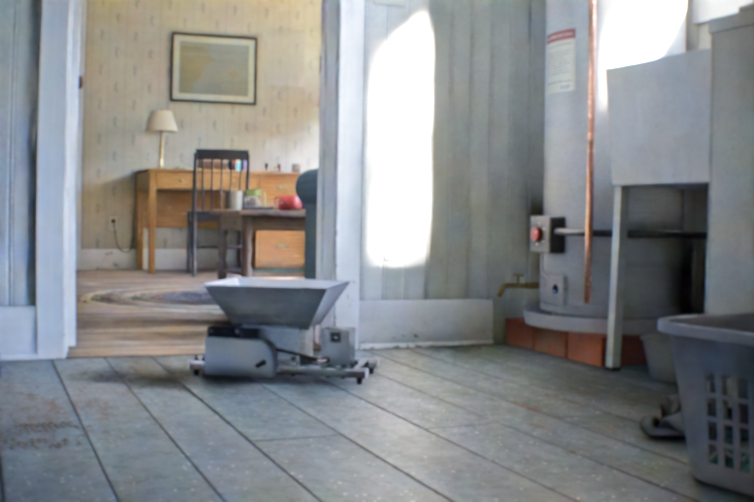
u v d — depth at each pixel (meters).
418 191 3.309
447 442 1.910
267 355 2.549
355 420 2.107
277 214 4.631
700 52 2.401
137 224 7.369
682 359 1.615
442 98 3.325
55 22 2.801
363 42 3.184
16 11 2.770
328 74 3.237
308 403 2.286
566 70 3.093
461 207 3.375
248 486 1.571
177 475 1.620
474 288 3.412
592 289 3.054
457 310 3.376
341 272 3.197
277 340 2.593
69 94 2.929
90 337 3.381
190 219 6.957
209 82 7.587
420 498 1.523
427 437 1.953
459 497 1.529
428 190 3.323
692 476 1.652
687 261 3.336
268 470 1.674
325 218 3.264
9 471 1.593
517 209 3.462
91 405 2.186
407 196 3.294
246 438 1.915
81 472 1.612
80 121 7.212
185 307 4.464
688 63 2.448
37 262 2.822
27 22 2.785
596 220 3.040
